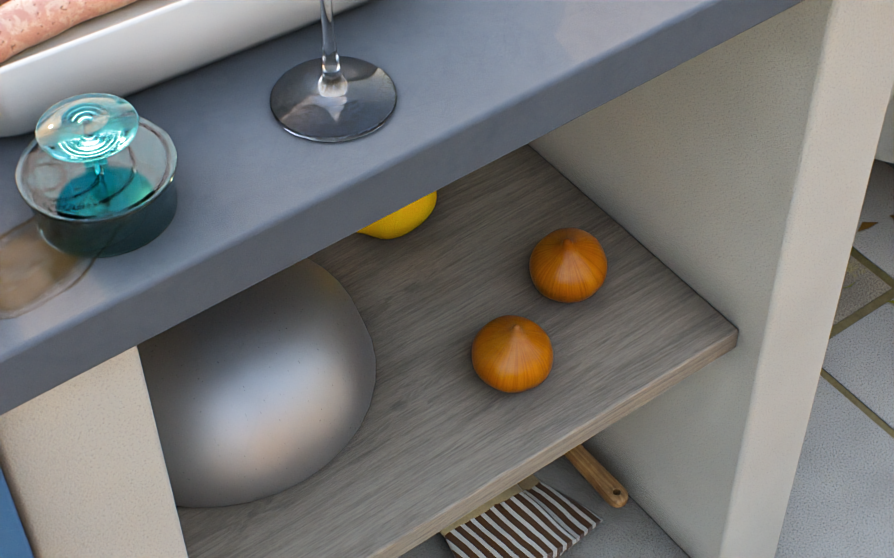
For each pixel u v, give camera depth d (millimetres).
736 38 1190
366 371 1305
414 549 1650
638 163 1382
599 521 1666
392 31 921
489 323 1318
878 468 1813
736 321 1367
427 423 1301
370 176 843
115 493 924
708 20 947
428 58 904
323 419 1252
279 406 1232
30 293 784
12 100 825
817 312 1369
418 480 1263
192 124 868
